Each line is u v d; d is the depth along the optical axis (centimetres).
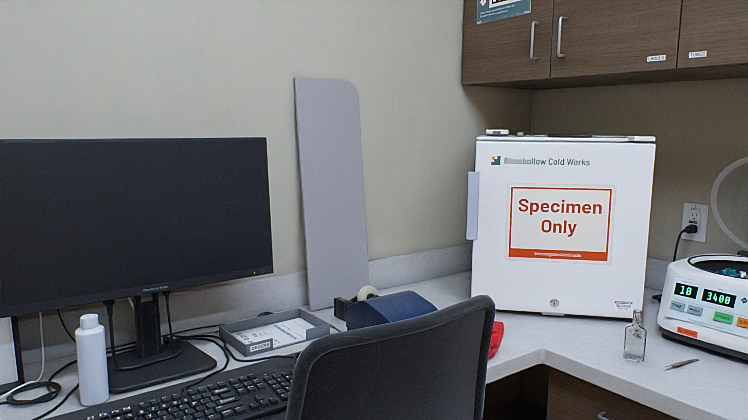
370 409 87.3
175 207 117.7
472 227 154.3
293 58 154.0
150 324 123.5
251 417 98.9
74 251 106.8
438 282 189.2
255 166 128.0
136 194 112.9
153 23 131.3
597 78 163.1
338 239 163.1
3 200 99.6
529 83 183.6
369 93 170.7
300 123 155.0
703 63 129.8
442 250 195.0
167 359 122.2
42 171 102.9
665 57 136.6
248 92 147.5
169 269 117.7
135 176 112.6
